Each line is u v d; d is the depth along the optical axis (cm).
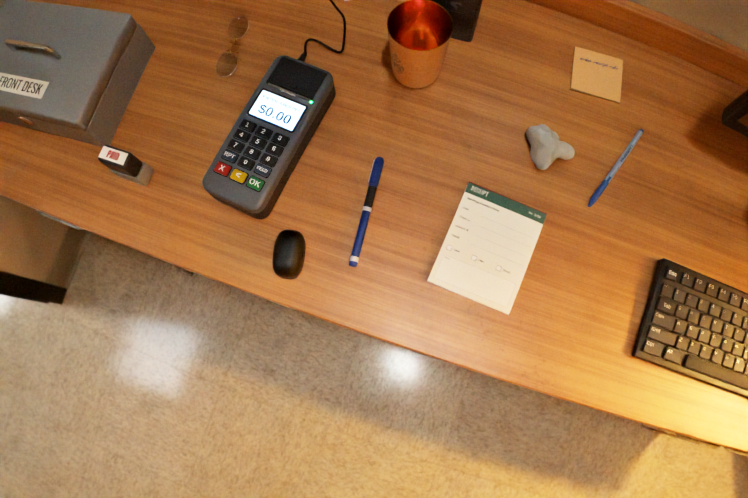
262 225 66.1
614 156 68.1
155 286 141.0
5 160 68.3
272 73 65.0
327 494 130.0
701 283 62.2
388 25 60.2
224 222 66.2
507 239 65.2
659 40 69.7
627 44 71.8
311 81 64.8
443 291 64.5
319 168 67.6
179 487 129.9
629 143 68.0
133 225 66.2
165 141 68.6
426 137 68.5
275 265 60.3
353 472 131.2
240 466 131.3
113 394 134.8
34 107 60.2
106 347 137.4
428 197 66.9
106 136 66.9
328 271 65.0
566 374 62.4
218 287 141.0
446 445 132.6
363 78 70.3
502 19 72.4
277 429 133.4
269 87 64.6
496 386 135.7
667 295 62.1
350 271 65.0
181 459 131.5
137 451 131.7
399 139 68.5
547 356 62.8
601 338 63.2
